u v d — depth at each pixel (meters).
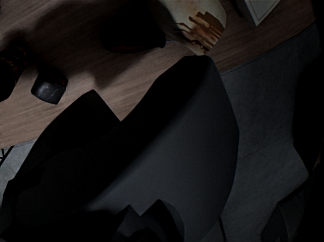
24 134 0.366
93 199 0.060
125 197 0.059
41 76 0.272
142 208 0.061
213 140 0.063
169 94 0.071
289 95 0.731
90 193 0.063
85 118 0.141
